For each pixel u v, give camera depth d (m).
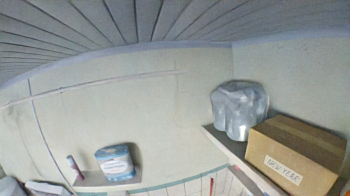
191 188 0.953
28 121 0.453
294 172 0.233
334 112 0.234
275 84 0.520
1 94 0.296
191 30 0.469
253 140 0.412
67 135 0.580
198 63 0.744
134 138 0.718
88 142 0.633
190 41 0.669
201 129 0.821
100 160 0.549
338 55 0.189
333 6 0.087
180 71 0.694
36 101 0.469
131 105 0.677
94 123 0.628
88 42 0.383
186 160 0.864
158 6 0.243
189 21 0.363
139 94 0.679
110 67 0.603
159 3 0.229
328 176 0.123
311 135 0.274
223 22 0.374
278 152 0.301
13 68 0.225
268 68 0.545
